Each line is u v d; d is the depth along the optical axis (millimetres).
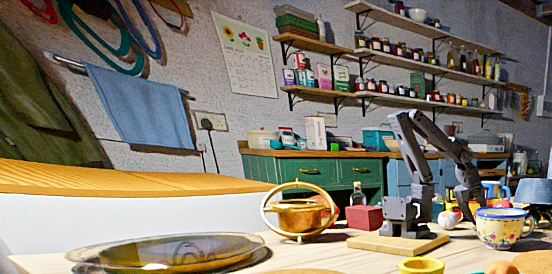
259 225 1498
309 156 2408
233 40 2424
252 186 1463
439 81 3754
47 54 2043
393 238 765
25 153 1957
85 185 1225
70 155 2006
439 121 3872
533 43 4779
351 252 720
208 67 2371
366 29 3060
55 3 2059
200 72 2349
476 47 3834
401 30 3303
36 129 1944
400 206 736
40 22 2041
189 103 2337
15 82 1877
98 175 1501
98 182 1318
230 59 2427
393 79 3350
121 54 2106
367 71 3145
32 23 2032
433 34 3431
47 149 1964
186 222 1319
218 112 2442
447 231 920
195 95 2349
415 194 807
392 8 3195
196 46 2324
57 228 1148
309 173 2457
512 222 725
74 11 2083
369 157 2771
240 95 2509
